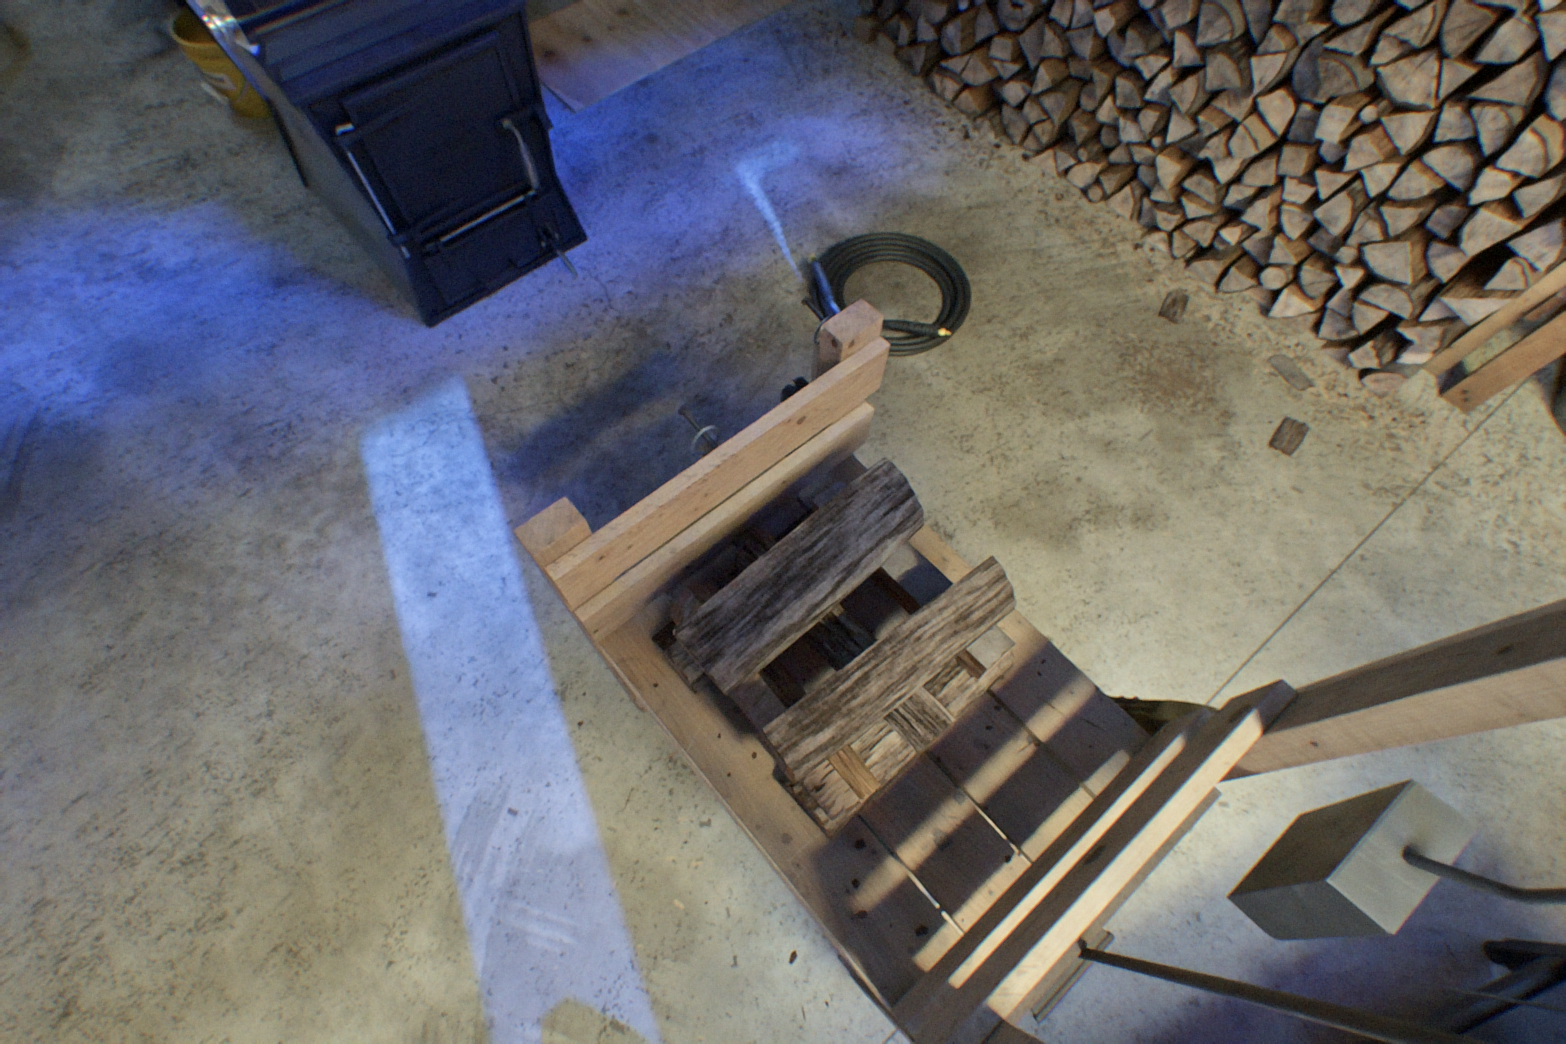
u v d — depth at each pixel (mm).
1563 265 1448
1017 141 2028
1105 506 1570
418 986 1195
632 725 1373
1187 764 697
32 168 1982
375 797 1317
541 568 747
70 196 1943
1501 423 1659
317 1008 1183
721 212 1935
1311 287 1677
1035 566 1511
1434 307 1526
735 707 947
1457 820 612
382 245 1698
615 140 2052
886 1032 1170
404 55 1315
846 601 1009
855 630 883
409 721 1375
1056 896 666
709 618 802
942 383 1704
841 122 2086
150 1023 1177
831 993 1193
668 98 2127
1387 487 1591
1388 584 1497
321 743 1357
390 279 1814
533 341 1753
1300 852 686
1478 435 1646
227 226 1906
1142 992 1195
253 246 1878
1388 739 568
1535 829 1305
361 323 1775
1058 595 1485
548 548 726
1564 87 1237
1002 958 638
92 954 1217
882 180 1987
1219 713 757
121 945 1222
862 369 865
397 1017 1178
